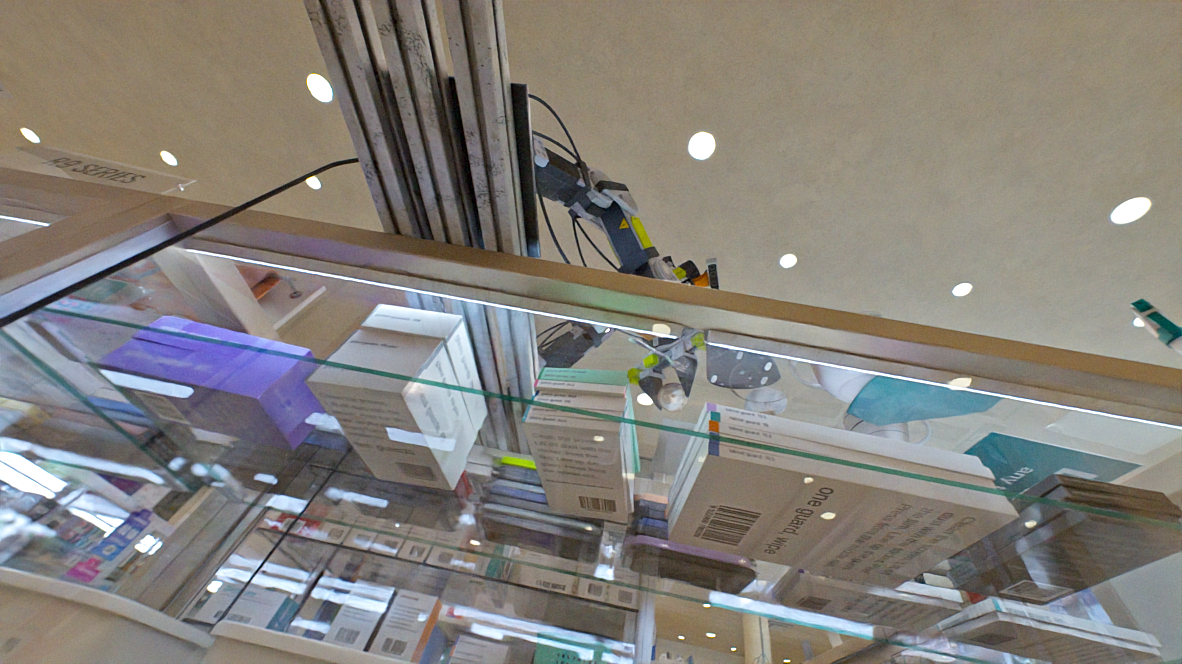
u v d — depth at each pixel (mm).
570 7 2310
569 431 389
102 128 3311
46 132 3423
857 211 2781
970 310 3121
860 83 2322
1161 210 2489
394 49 373
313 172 473
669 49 2363
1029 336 3184
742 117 2527
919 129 2419
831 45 2234
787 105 2448
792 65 2319
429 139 422
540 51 2472
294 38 2646
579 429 384
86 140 3411
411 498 577
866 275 3073
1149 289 2805
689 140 2656
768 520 438
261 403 453
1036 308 3026
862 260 3001
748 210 2897
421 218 516
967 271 2928
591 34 2376
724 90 2450
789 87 2388
